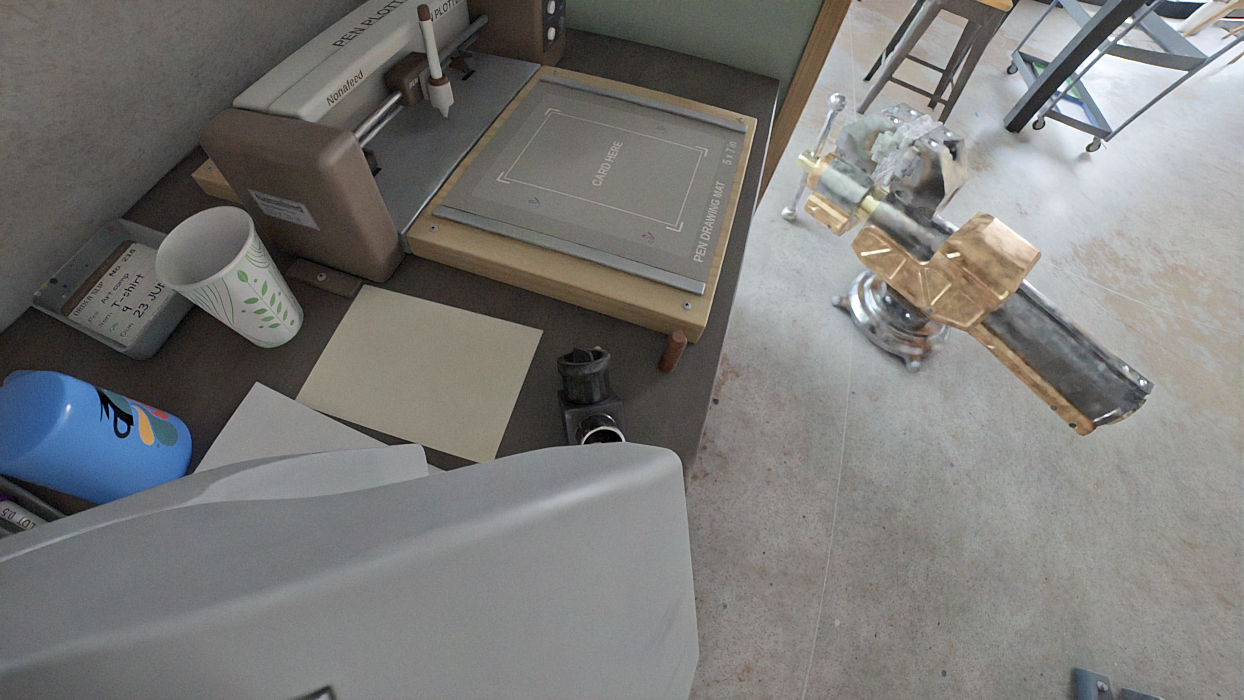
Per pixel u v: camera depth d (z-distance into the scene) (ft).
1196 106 8.439
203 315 1.265
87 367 1.156
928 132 3.405
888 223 3.968
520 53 1.788
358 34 1.216
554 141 1.547
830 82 6.995
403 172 1.446
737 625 3.239
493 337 1.279
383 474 0.403
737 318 4.548
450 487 0.212
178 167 1.580
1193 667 3.103
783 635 3.210
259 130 0.973
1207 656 3.149
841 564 3.474
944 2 4.941
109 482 0.850
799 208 5.386
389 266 1.315
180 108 1.526
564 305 1.346
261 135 0.964
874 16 8.786
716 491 3.723
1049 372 3.295
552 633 0.191
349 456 0.374
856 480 3.816
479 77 1.735
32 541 0.173
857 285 4.654
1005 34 9.441
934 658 3.120
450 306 1.320
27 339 1.185
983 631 3.213
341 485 0.365
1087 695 2.907
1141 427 4.217
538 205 1.393
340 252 1.238
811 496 3.735
